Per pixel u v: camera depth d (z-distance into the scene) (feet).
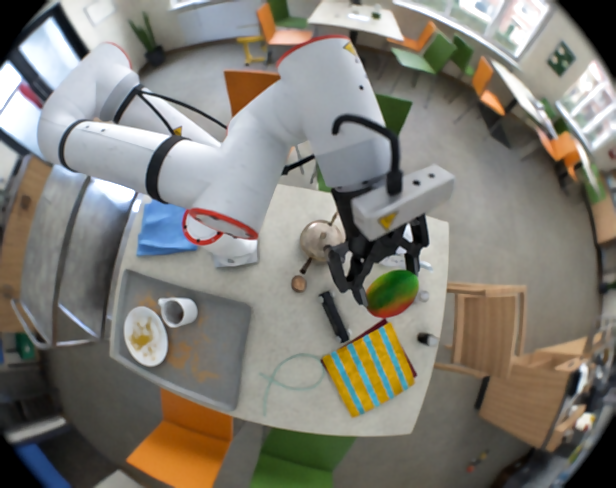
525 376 2.317
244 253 1.875
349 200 0.638
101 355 3.816
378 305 0.859
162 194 0.608
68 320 3.958
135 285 1.954
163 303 1.646
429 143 5.316
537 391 1.769
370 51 6.609
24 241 2.605
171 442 1.876
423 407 3.683
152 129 0.958
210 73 6.146
